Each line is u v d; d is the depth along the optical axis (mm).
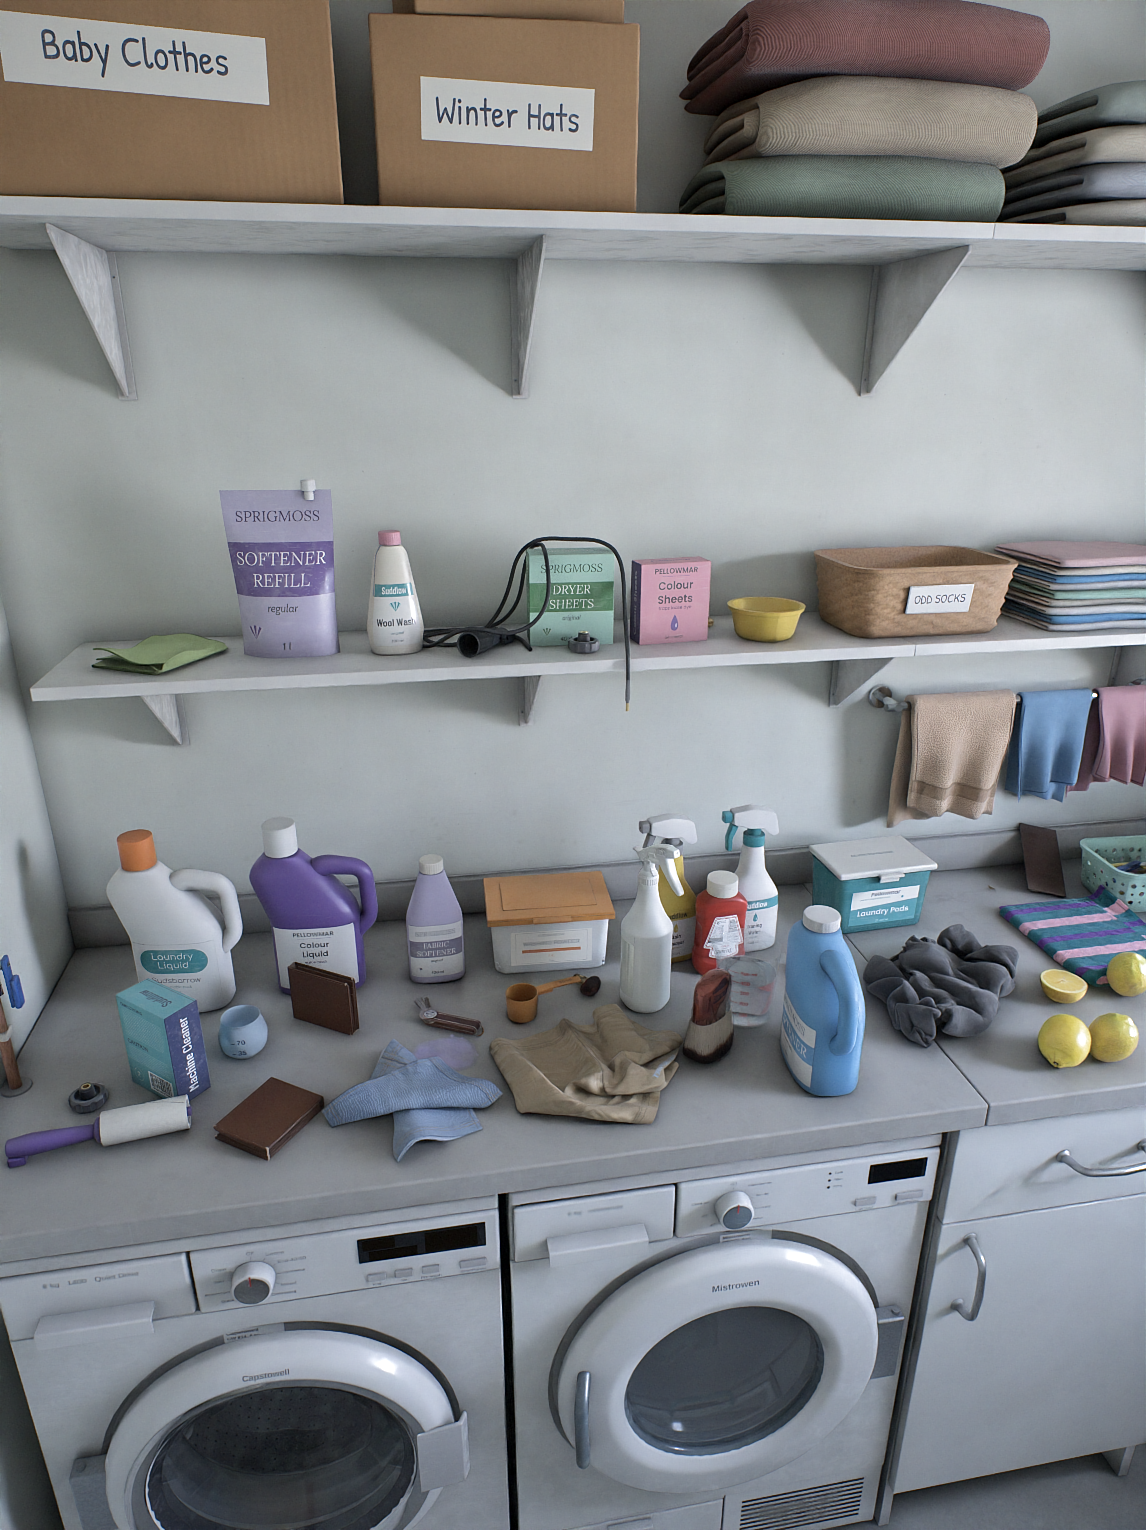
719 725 1719
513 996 1477
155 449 1404
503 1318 1479
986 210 1241
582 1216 1260
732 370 1506
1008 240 1226
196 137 1047
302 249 1296
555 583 1421
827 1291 1345
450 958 1532
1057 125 1280
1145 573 1529
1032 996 1511
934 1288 1418
